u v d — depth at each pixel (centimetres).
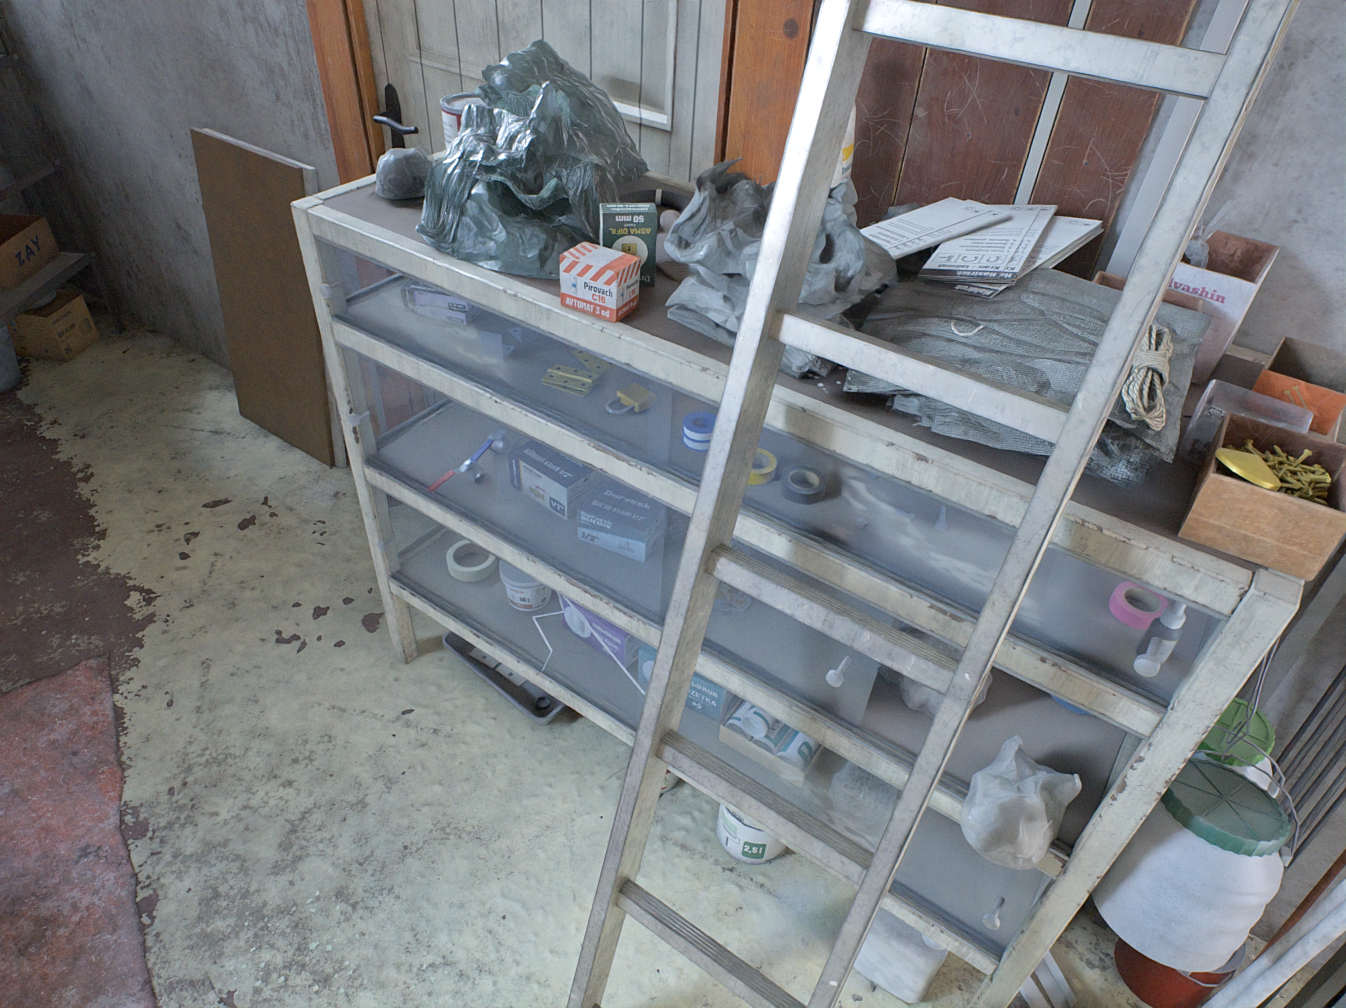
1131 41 67.2
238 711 195.1
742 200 106.3
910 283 106.5
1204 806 109.2
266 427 272.9
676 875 170.6
